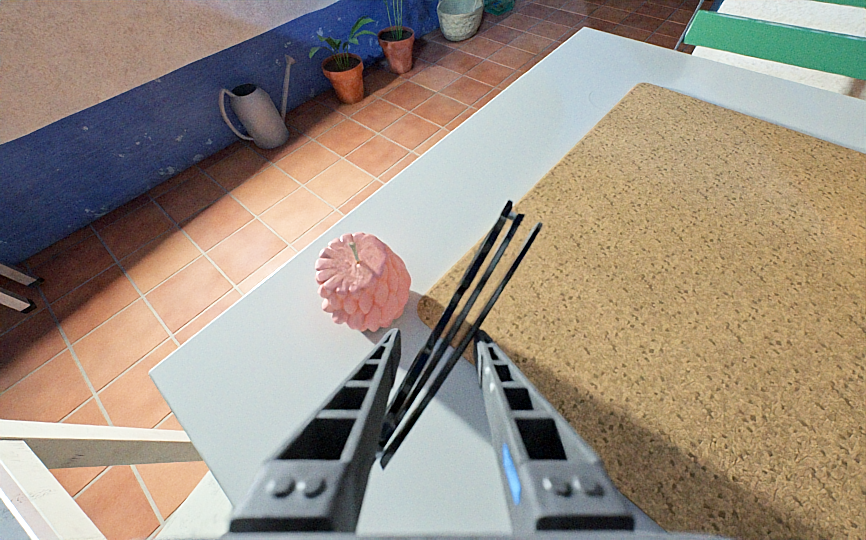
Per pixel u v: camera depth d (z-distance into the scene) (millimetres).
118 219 1321
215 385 239
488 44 2058
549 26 2173
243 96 1345
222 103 1322
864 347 233
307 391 234
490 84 1792
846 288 260
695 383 224
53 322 1068
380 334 256
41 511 265
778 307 253
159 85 1253
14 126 1032
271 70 1539
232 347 255
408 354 247
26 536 241
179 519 592
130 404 915
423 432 217
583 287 268
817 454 199
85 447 380
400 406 122
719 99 418
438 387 136
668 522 183
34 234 1203
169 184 1426
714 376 226
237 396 234
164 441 479
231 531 56
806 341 237
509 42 2069
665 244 289
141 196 1389
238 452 214
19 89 1001
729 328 245
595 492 61
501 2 2268
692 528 182
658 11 2243
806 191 319
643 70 464
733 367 229
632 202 319
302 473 64
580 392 223
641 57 485
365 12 1752
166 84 1267
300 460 77
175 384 240
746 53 645
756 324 246
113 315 1077
